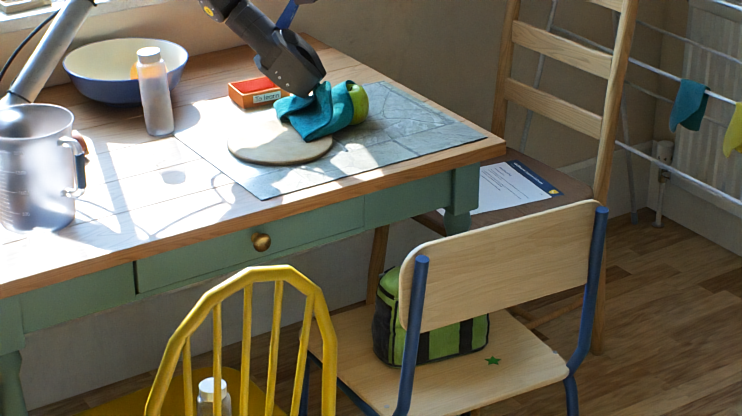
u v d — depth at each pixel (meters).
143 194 2.519
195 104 2.892
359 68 3.073
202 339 3.434
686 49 3.766
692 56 3.765
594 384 3.330
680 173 3.283
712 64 3.701
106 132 2.765
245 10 2.744
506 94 3.409
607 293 3.710
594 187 3.225
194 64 3.096
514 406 3.249
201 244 2.474
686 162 3.875
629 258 3.880
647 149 4.080
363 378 2.546
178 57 2.948
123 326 3.291
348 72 3.052
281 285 2.044
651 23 3.916
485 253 2.309
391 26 3.422
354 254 3.602
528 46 3.323
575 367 2.567
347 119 2.740
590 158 3.983
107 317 3.265
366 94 2.782
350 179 2.573
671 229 4.033
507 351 2.626
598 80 3.885
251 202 2.490
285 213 2.495
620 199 4.086
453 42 3.548
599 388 3.315
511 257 2.341
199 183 2.559
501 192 3.226
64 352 3.228
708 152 3.801
